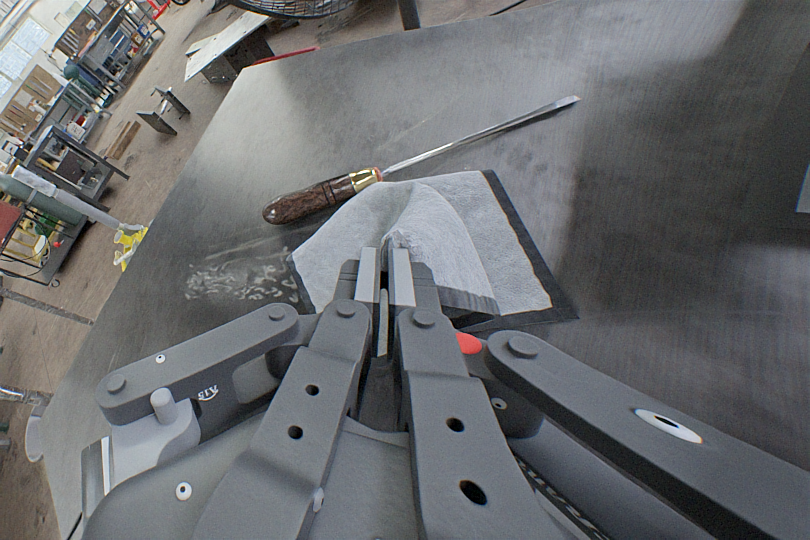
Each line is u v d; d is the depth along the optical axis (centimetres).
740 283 9.7
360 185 22.3
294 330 7.1
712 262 10.1
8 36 520.1
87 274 218.3
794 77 11.4
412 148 22.3
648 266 10.7
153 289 36.9
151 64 423.0
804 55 11.6
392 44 28.9
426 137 21.8
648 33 14.4
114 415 5.9
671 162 11.7
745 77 11.9
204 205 38.2
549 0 78.1
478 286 10.3
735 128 11.4
